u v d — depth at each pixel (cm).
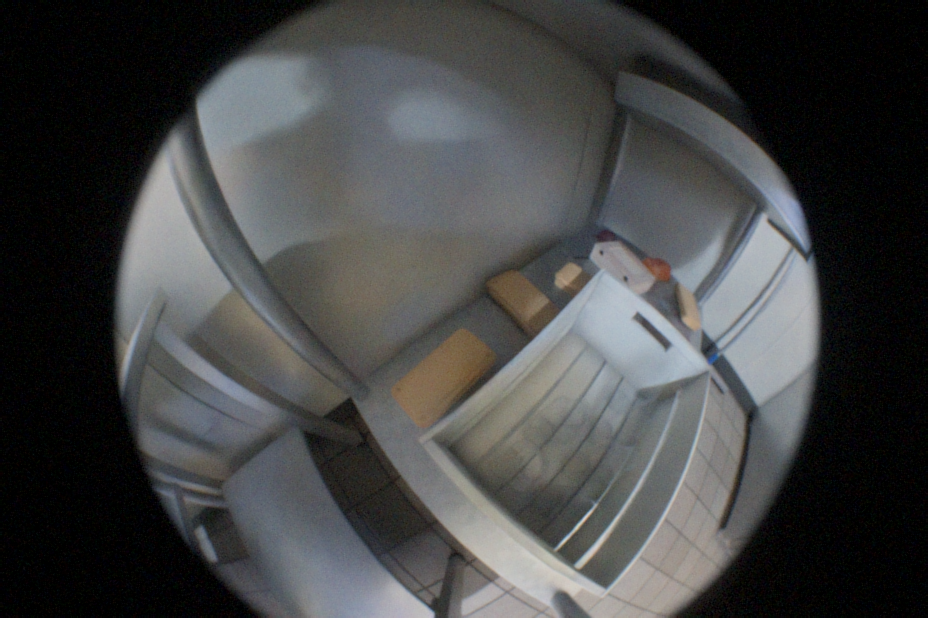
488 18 9.2
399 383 38.8
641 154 49.8
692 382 25.2
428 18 7.4
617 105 41.4
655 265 57.7
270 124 9.4
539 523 25.9
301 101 10.0
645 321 48.9
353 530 21.2
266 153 11.7
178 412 11.4
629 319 33.7
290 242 21.5
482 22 9.9
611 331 38.8
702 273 53.8
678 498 33.7
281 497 21.5
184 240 8.0
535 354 30.4
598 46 11.0
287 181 16.1
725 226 34.6
